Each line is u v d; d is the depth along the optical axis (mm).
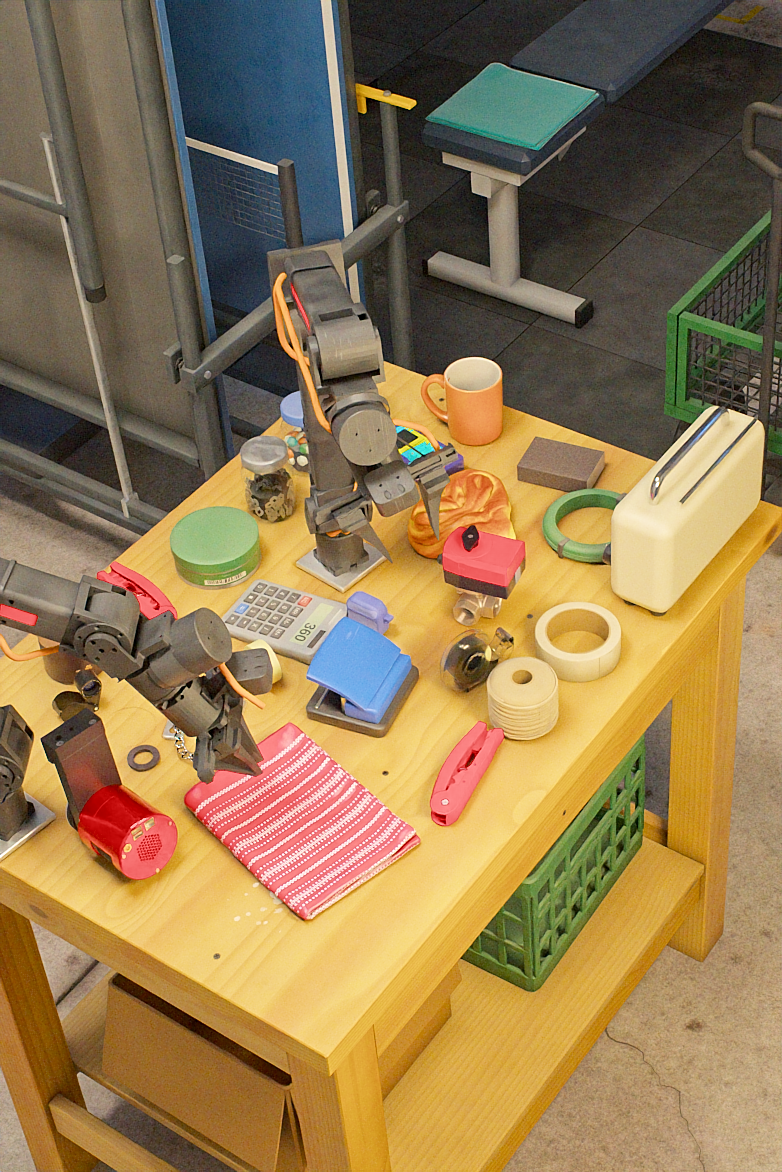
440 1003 2660
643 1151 2862
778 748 3430
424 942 2101
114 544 3954
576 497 2593
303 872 2162
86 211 3117
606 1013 2823
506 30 5487
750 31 5403
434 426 2763
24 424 4016
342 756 2304
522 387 4248
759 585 3743
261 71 3391
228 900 2155
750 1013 3027
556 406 4190
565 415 4165
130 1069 2579
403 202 3518
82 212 3110
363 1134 2221
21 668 2450
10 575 2007
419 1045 2710
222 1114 2499
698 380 3736
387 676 2344
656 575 2383
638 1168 2842
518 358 4328
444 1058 2721
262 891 2162
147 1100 2701
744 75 5209
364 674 2326
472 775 2237
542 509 2614
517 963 2825
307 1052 2017
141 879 2185
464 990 2803
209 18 3392
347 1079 2132
